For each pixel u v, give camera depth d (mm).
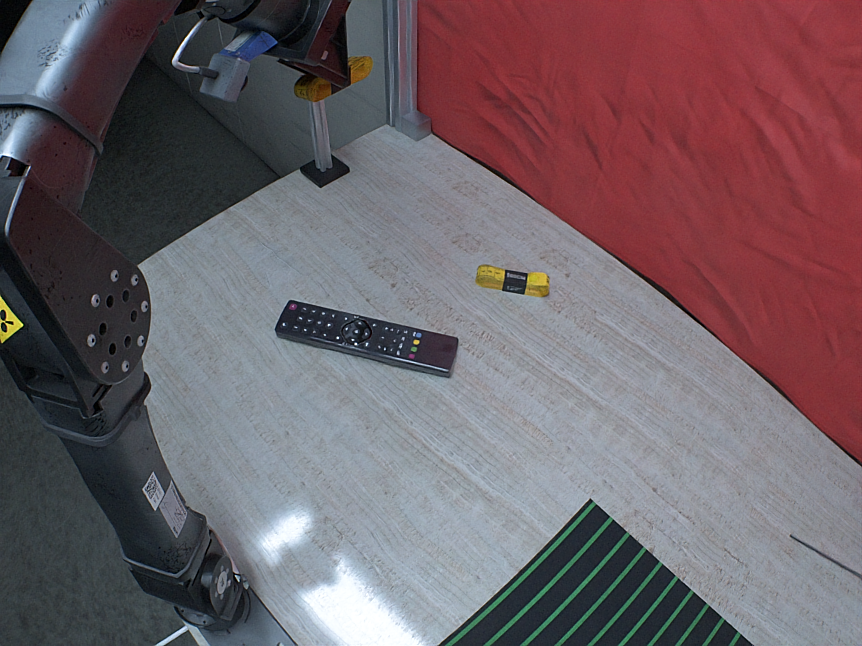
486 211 789
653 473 554
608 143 631
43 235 165
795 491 529
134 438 271
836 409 539
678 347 653
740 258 569
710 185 553
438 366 610
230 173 1975
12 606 1023
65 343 191
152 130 2195
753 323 596
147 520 293
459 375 627
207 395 604
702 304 660
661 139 569
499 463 564
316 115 734
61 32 179
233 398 603
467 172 842
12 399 1368
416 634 457
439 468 561
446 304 687
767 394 610
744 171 503
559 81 631
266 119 1744
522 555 505
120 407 251
